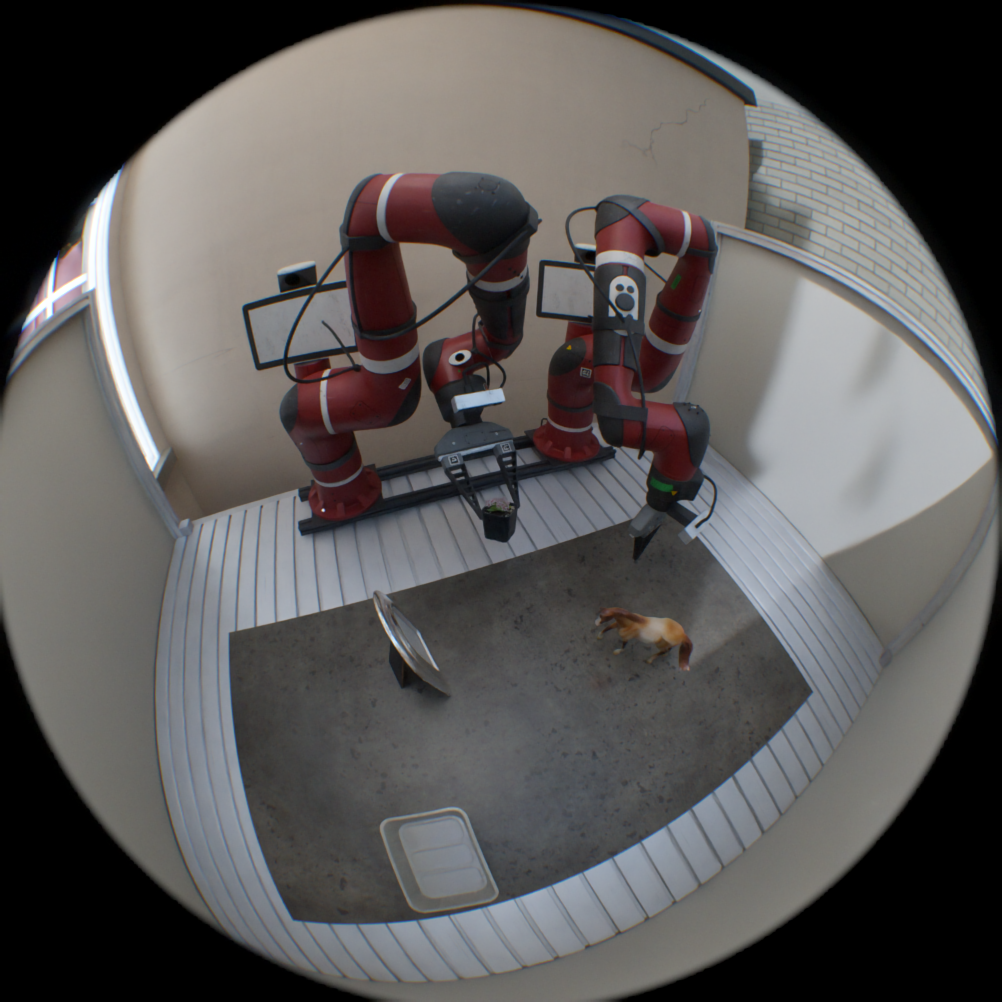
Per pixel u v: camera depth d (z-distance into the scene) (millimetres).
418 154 724
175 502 1010
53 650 207
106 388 490
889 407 527
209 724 513
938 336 456
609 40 337
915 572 494
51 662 186
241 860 307
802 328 737
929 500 433
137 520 661
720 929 123
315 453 784
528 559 878
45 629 200
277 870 319
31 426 200
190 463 1090
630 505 1020
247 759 483
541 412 1598
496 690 650
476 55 436
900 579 555
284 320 604
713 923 153
